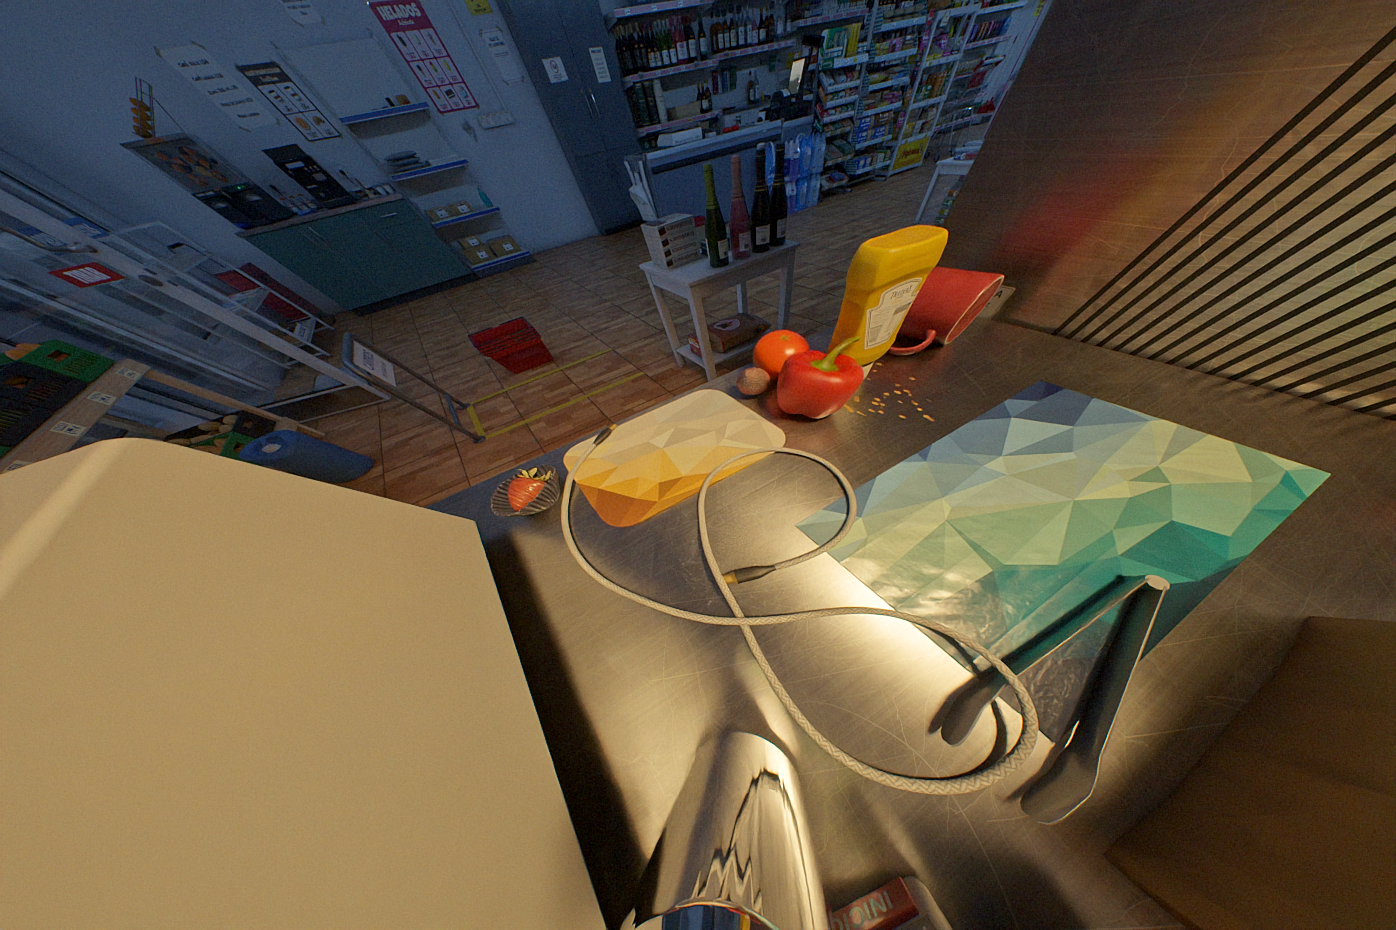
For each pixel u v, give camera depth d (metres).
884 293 0.225
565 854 0.125
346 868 0.081
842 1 3.325
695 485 0.266
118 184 2.345
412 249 3.091
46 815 0.059
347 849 0.084
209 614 0.096
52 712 0.067
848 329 0.262
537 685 0.190
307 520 0.141
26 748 0.062
